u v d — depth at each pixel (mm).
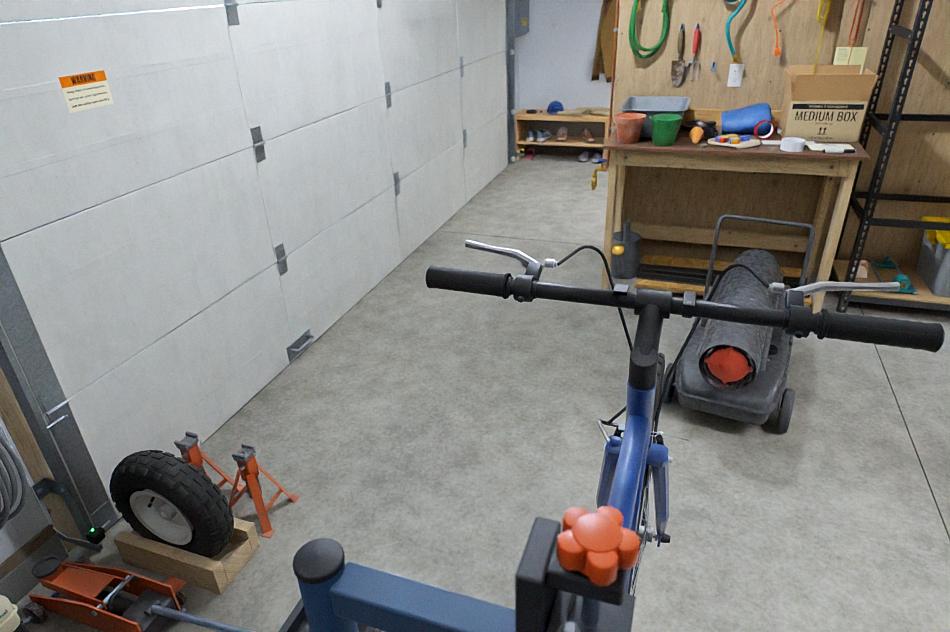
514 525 2118
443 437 2539
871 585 1858
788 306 732
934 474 2244
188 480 1820
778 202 3612
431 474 2353
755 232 3685
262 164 2682
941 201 3298
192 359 2443
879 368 2839
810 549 1981
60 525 2050
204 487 1843
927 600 1807
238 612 1867
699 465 2335
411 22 3808
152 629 1752
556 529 528
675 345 3084
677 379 2536
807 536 2026
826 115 3032
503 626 576
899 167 3324
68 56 1819
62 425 1947
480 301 3591
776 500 2167
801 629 1744
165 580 1979
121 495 1914
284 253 2903
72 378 1965
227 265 2561
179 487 1804
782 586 1867
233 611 1870
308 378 2962
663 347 3073
